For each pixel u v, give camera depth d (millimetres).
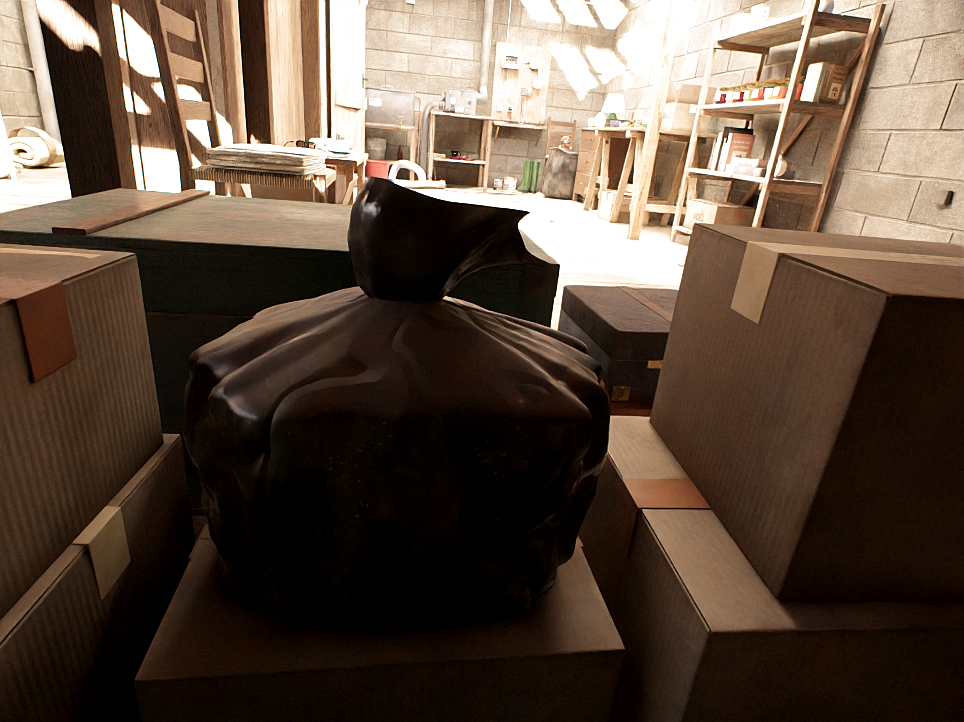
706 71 3682
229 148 1578
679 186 4844
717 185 4251
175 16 1533
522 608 421
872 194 2832
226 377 373
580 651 434
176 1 2100
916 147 2595
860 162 2912
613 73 6520
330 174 1783
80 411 435
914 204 2600
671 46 3551
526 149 6924
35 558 396
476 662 422
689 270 588
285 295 776
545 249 3365
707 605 408
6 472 365
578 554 535
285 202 1147
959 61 2405
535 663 432
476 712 443
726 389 504
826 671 416
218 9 2126
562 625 455
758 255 462
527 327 483
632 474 566
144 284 747
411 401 358
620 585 550
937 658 423
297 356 378
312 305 477
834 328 373
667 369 630
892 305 332
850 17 2789
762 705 423
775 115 3604
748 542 457
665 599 453
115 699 491
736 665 403
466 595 401
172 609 435
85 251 490
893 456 374
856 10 2980
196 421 407
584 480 431
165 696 390
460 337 400
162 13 1446
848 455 371
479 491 380
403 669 414
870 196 2843
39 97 5223
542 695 446
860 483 381
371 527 364
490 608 412
